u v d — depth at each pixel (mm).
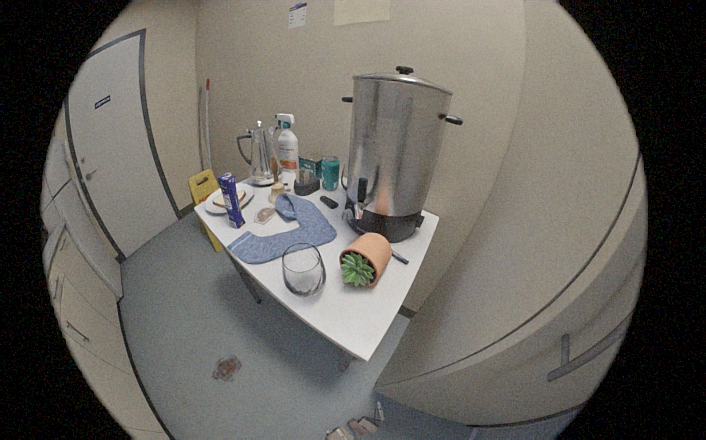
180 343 717
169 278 1060
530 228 181
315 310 353
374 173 400
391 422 547
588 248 59
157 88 846
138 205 1116
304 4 414
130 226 1070
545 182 160
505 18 161
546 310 91
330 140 735
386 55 436
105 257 692
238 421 468
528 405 125
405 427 514
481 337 188
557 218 119
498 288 216
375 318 345
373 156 379
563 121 107
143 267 1061
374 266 353
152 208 1275
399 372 482
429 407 417
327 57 534
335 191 710
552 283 97
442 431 450
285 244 478
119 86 471
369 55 462
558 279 90
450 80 383
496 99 333
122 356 340
